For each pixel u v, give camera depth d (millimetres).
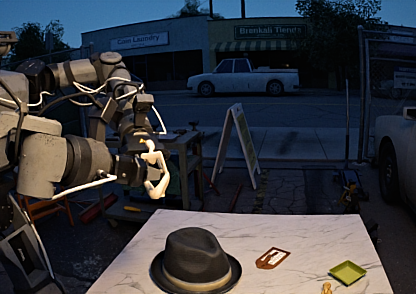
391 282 1556
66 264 2010
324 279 748
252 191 3337
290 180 3583
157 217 1207
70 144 466
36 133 404
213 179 3490
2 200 763
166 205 2680
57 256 2106
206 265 742
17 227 865
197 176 2986
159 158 668
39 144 406
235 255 920
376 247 1989
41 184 406
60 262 2028
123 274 830
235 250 949
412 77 3329
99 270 1970
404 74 3356
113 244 2336
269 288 745
